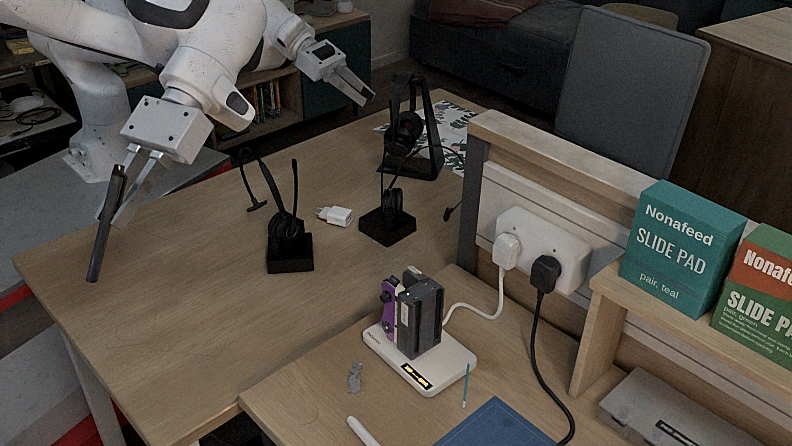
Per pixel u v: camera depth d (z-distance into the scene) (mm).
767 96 1956
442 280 1157
